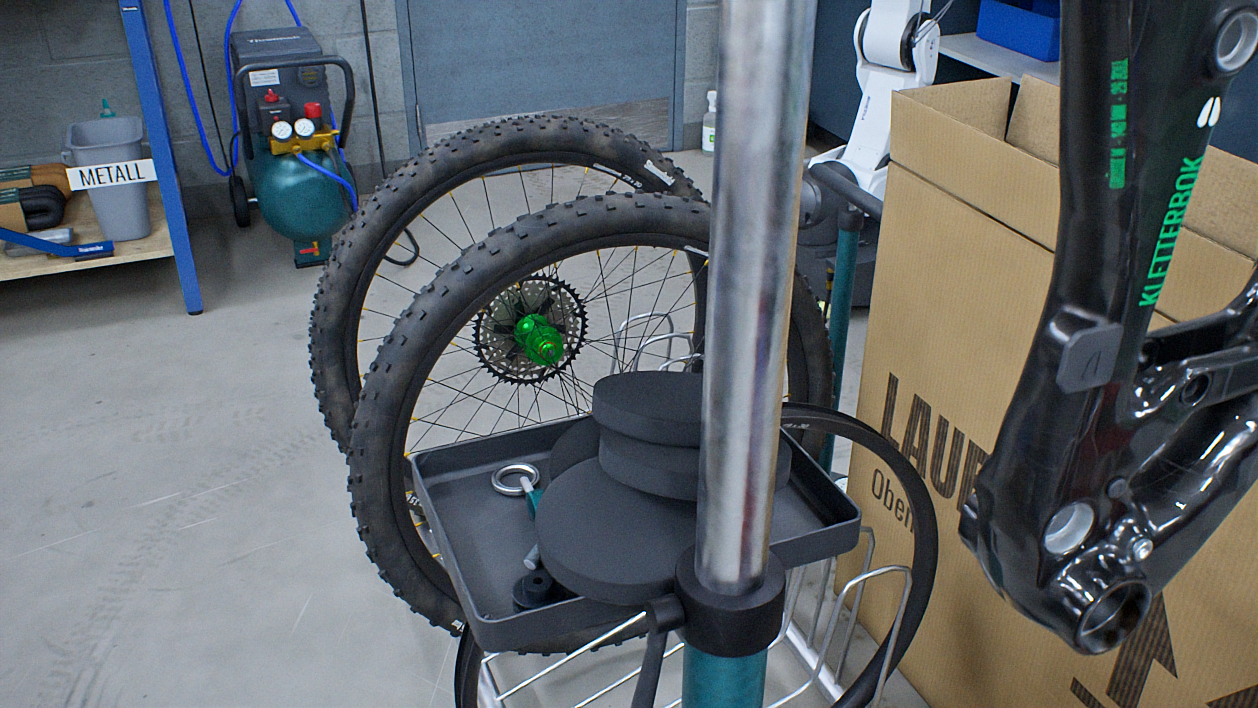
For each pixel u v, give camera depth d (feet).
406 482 5.975
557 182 11.690
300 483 7.052
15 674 5.620
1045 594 1.754
